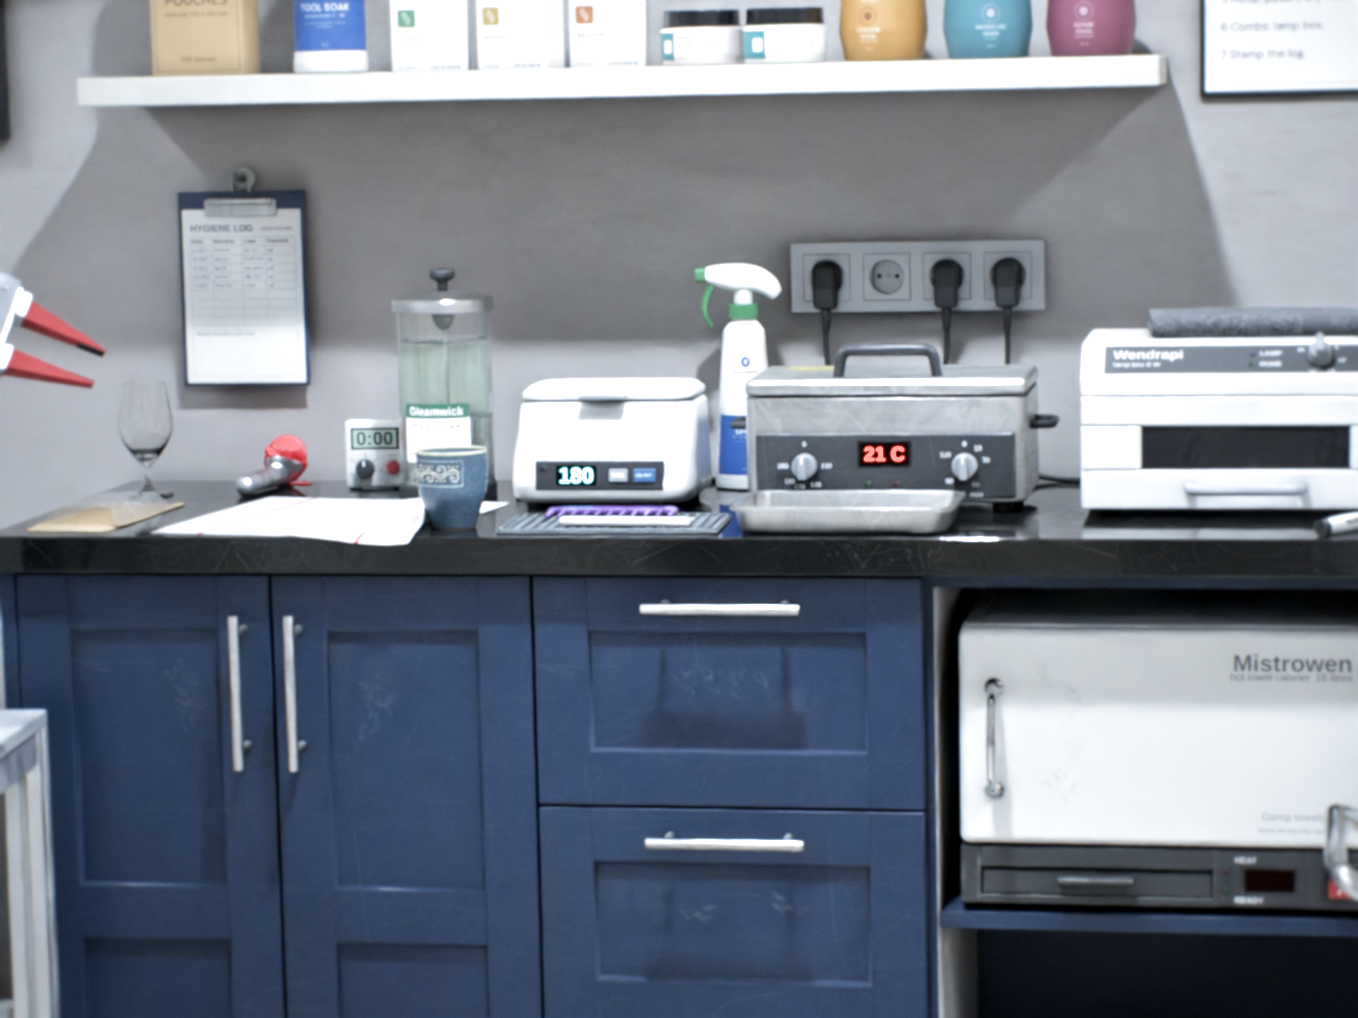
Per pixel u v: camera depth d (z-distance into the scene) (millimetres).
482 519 3899
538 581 3768
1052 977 4215
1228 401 3753
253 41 4143
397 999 3864
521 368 4255
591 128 4202
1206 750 3698
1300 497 3753
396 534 3773
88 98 4075
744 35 4002
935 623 3740
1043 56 4099
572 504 4014
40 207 4333
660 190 4197
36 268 4344
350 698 3829
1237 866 3712
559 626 3771
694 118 4179
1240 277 4093
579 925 3810
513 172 4225
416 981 3857
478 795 3818
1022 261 4110
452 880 3835
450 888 3836
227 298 4283
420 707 3816
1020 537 3660
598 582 3757
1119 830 3724
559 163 4214
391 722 3824
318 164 4266
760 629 3733
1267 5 4039
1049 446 4156
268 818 3855
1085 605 3862
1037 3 4093
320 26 4083
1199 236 4095
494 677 3790
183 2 4116
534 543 3743
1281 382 3743
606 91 3970
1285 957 4164
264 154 4276
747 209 4182
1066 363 4140
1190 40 4068
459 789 3820
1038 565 3653
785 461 3877
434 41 4099
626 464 3940
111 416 4352
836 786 3741
